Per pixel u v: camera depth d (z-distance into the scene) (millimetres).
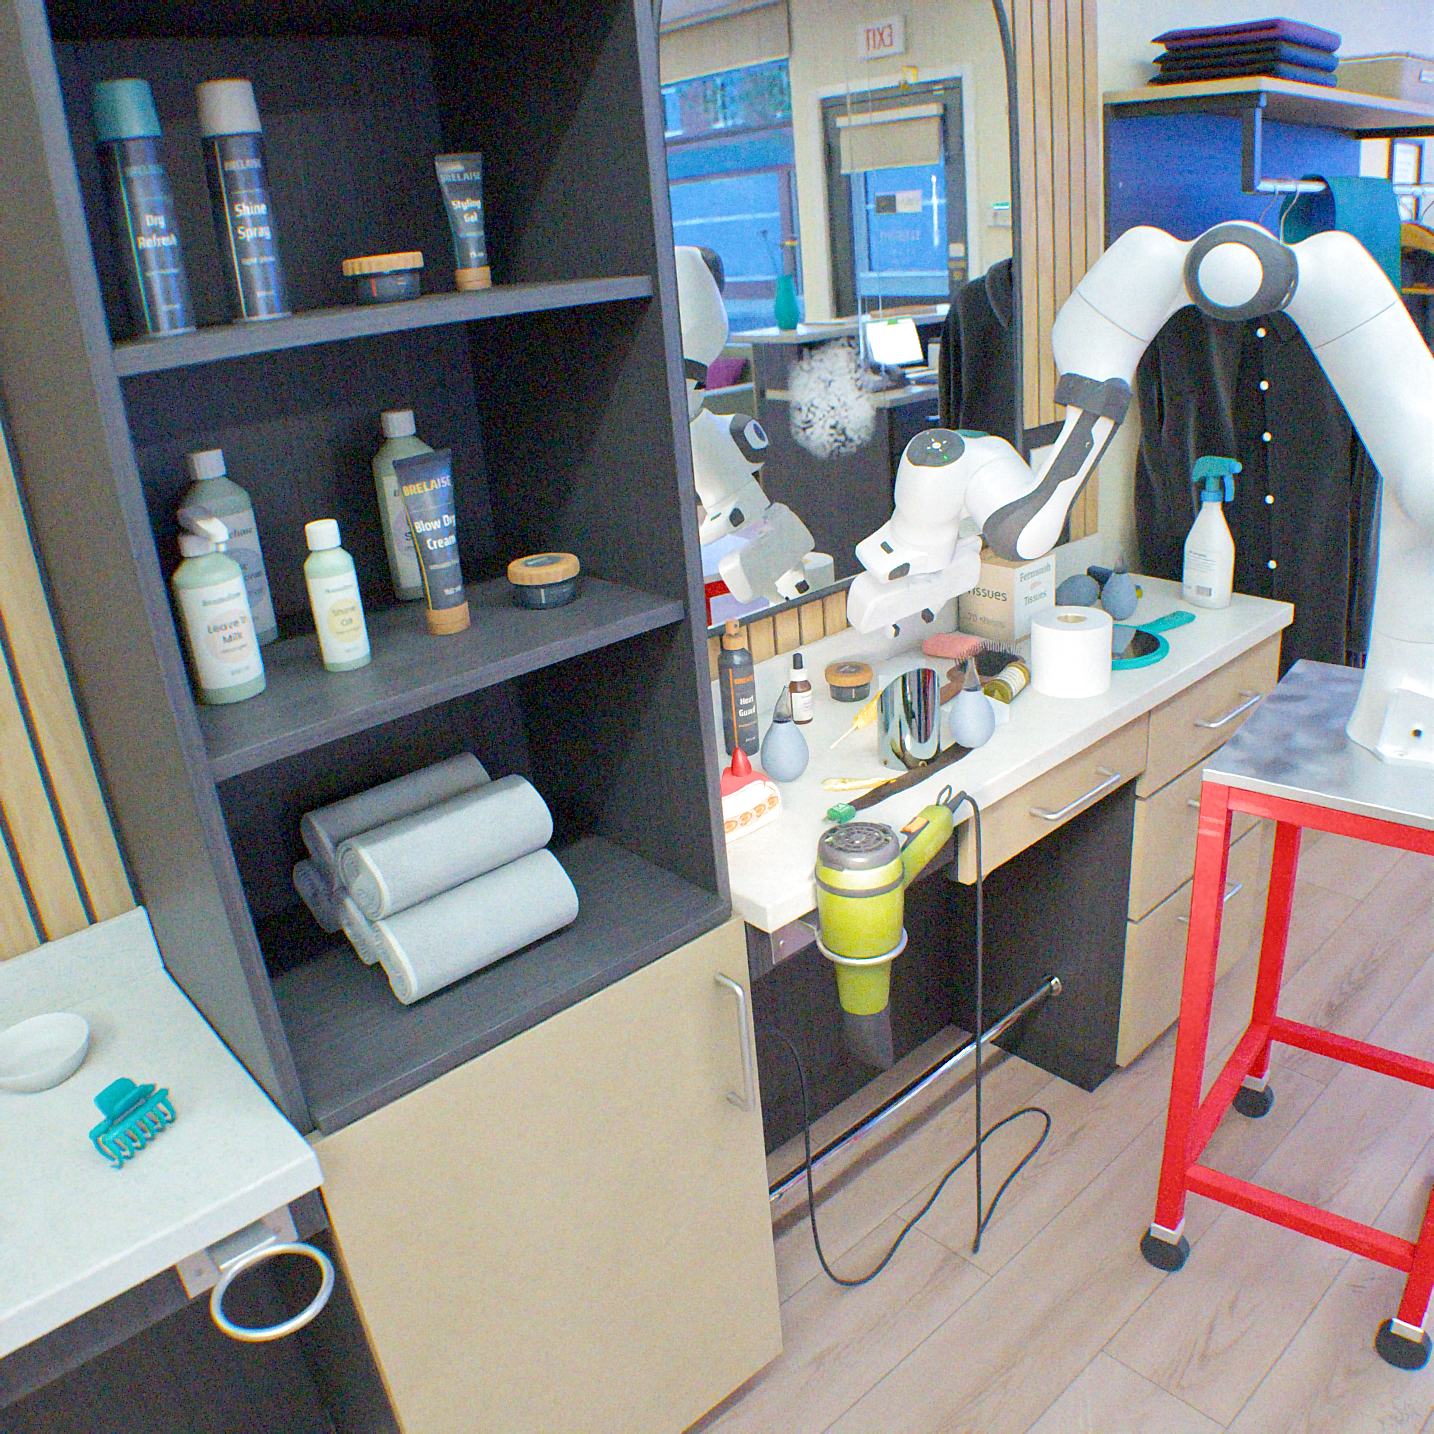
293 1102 964
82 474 825
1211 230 1241
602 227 1056
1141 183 2099
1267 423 2020
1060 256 1962
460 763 1250
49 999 1116
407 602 1215
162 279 862
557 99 1045
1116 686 1706
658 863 1326
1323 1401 1453
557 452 1221
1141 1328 1600
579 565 1256
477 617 1144
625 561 1192
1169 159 2146
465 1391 1147
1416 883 2590
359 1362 1140
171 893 1036
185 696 829
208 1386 1350
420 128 1183
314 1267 1134
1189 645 1840
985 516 1469
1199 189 2242
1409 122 2456
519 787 1192
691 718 1192
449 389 1283
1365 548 1952
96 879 1134
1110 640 1673
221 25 978
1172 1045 2170
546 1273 1187
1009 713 1645
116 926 1149
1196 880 1440
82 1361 857
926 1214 1845
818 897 1231
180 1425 1334
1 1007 1084
